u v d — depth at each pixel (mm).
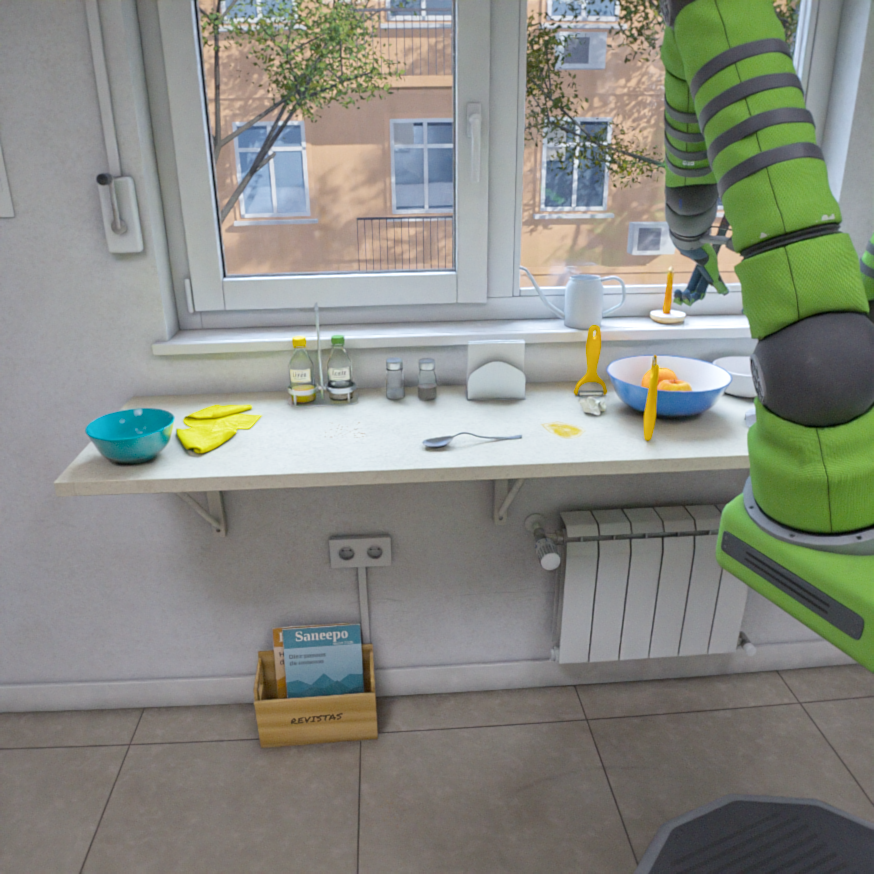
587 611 1821
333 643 1897
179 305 1684
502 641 1994
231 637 1930
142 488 1258
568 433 1415
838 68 1559
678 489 1847
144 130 1485
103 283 1555
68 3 1347
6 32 1357
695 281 1252
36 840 1595
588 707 1973
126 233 1491
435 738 1880
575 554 1755
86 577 1831
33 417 1660
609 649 1873
